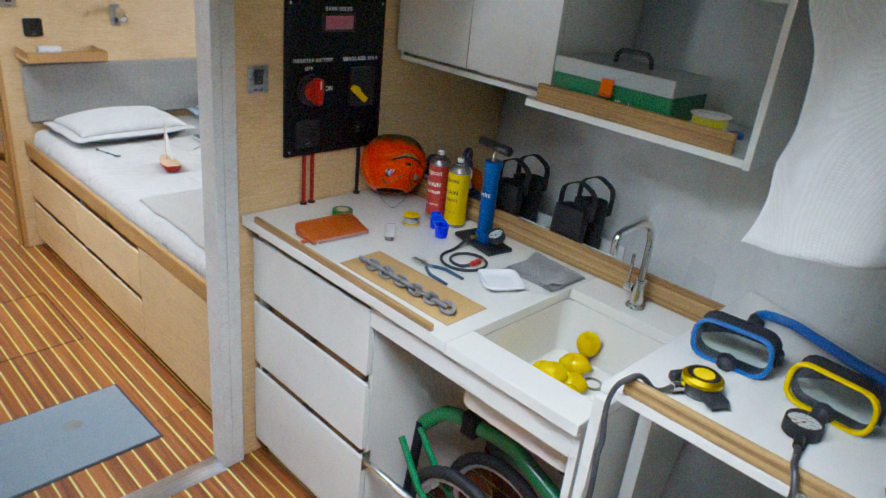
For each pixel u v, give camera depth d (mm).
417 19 2141
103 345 2963
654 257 2018
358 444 1942
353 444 2019
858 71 954
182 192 2904
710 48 1828
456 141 2641
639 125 1580
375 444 1971
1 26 3275
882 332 1436
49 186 3376
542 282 1858
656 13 2001
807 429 1167
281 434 2267
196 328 2491
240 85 1933
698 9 1865
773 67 1351
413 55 2251
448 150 2627
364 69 2170
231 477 2344
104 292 3140
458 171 2091
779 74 1359
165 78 3863
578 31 1848
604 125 1645
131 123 3451
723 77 1791
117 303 3046
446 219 2163
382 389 1904
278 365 2175
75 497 2199
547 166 2195
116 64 3657
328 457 2080
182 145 3506
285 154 2102
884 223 945
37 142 3445
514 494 2406
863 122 940
